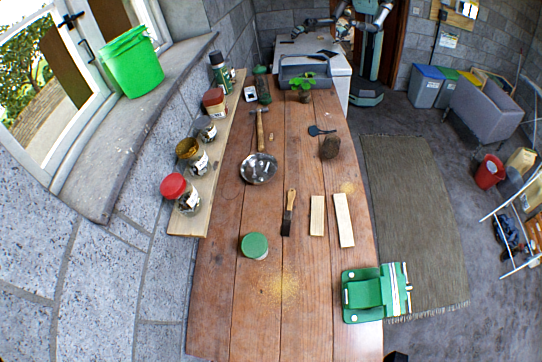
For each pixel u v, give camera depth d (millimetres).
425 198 1582
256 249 612
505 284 945
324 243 663
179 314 526
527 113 1667
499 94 1389
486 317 867
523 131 1839
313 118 1019
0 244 93
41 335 111
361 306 470
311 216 708
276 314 551
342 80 1441
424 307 1095
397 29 2000
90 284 257
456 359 771
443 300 1080
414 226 1464
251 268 644
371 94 2181
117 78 469
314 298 566
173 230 538
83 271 249
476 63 1842
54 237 201
